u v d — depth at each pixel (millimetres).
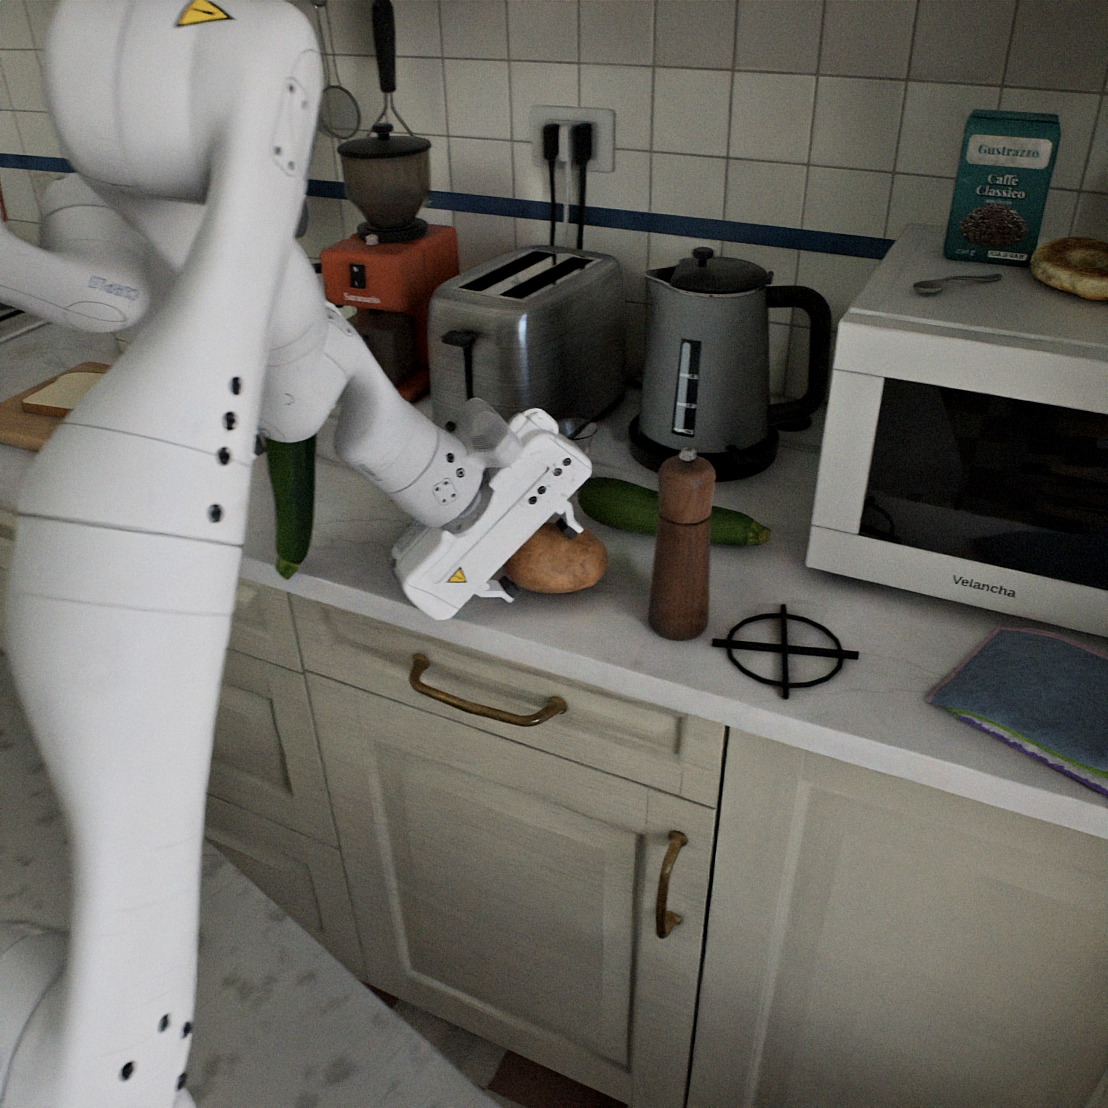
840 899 948
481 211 1397
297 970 767
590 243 1351
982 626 908
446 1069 699
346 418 785
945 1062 998
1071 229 1082
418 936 1350
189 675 406
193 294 399
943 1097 1027
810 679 852
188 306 398
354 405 780
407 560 866
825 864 937
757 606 942
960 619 918
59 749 382
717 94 1180
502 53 1272
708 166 1228
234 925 803
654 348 1127
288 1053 710
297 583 1014
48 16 1571
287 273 581
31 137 1722
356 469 788
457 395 1167
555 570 921
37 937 421
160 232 505
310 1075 696
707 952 1079
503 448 802
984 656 858
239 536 431
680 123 1217
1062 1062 925
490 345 1110
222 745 1325
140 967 393
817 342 1102
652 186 1273
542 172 1331
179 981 418
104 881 382
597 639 905
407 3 1295
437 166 1396
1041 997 896
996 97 1051
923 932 921
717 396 1104
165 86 396
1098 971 851
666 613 887
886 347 828
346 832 1290
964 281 915
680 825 995
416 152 1227
